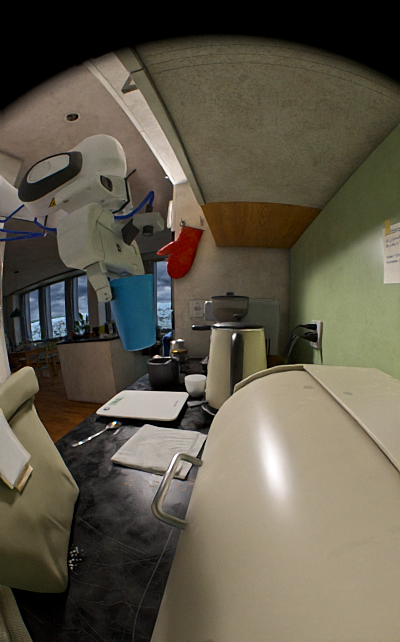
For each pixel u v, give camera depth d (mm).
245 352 443
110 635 77
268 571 70
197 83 75
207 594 72
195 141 222
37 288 4887
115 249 223
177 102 114
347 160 217
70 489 227
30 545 102
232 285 1033
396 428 129
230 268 1004
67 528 173
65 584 112
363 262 333
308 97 84
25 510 122
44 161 112
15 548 84
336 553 64
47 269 3575
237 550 91
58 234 148
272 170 317
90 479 288
